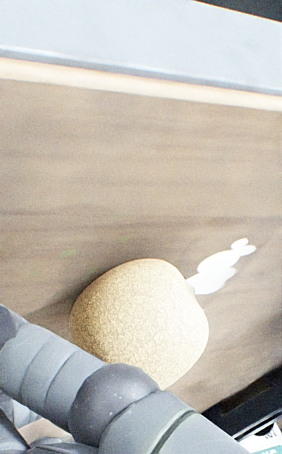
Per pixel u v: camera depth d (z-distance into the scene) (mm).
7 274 249
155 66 203
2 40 171
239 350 446
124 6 210
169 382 271
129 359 260
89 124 202
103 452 155
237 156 254
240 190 275
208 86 219
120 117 206
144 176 237
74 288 280
